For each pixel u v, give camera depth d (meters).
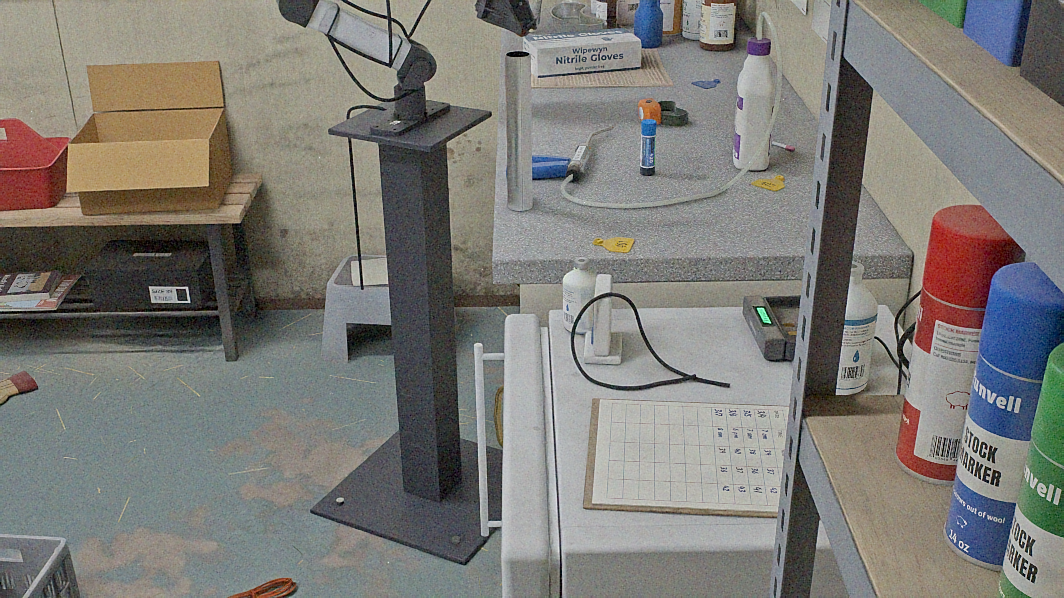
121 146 3.018
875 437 0.929
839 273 0.938
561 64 2.542
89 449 2.920
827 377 0.982
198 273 3.225
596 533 1.252
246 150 3.347
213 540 2.596
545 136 2.214
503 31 2.927
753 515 1.271
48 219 3.096
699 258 1.727
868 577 0.784
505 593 1.258
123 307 3.314
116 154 3.012
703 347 1.608
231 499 2.730
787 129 2.234
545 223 1.845
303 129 3.320
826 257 0.931
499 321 3.499
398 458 2.849
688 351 1.599
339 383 3.191
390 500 2.699
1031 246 0.522
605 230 1.818
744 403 1.479
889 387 1.509
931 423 0.854
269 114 3.299
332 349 3.279
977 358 0.756
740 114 1.998
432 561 2.524
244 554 2.552
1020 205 0.533
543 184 1.994
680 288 1.749
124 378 3.229
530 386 1.530
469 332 3.441
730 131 2.227
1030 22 0.615
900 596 0.764
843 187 0.904
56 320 3.540
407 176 2.343
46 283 3.347
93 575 2.495
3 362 3.316
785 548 1.018
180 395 3.145
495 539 2.588
